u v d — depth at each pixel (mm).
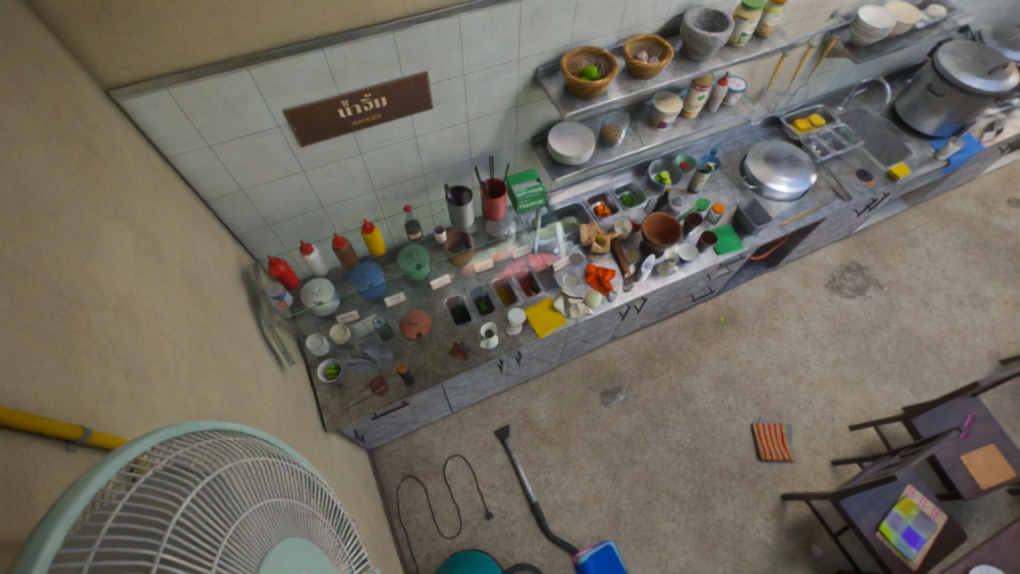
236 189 1551
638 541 2482
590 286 2221
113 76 1143
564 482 2606
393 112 1564
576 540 2475
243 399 1255
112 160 1067
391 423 2321
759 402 2851
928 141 2741
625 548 2465
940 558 2091
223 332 1298
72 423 666
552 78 1693
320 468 1659
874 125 2838
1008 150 3311
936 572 2459
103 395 748
